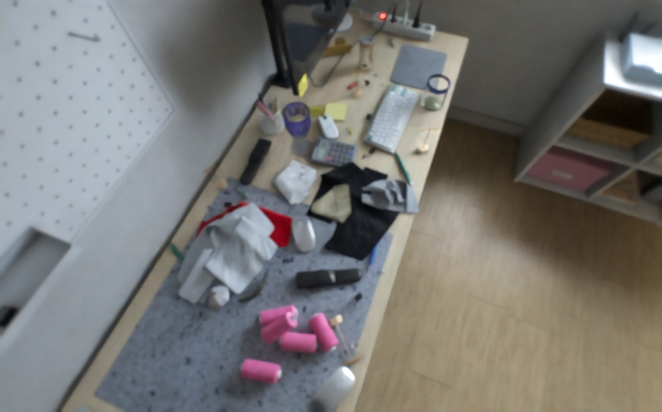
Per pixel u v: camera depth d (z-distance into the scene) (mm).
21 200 586
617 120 1669
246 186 1116
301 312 933
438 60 1382
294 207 1080
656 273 1718
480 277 1710
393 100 1256
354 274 965
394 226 1051
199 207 1082
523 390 1481
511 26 1585
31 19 515
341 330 911
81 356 875
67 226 686
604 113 1687
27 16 509
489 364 1528
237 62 1110
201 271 954
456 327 1601
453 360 1536
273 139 1205
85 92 631
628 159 1570
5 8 481
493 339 1576
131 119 750
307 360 878
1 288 583
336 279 957
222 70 1048
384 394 1475
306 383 854
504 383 1494
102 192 740
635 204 1828
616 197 1841
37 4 516
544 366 1525
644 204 1853
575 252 1769
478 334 1586
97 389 848
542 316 1623
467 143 2091
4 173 548
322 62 1384
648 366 1524
